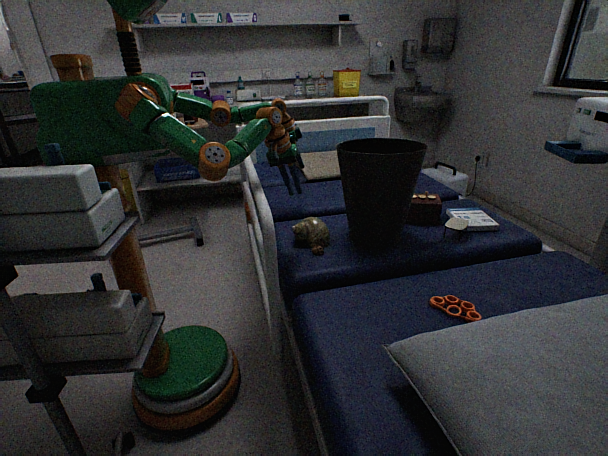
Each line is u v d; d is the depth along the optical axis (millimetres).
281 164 961
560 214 2415
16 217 602
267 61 3010
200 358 1336
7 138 3830
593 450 387
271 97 2812
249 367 1516
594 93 2064
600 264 1664
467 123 3217
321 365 678
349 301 844
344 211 1383
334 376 649
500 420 441
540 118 2473
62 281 2154
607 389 447
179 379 1250
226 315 1828
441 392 502
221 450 1196
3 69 7013
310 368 708
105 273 2222
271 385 1430
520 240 1094
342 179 1043
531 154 2583
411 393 610
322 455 695
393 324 768
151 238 2488
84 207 601
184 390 1210
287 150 931
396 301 839
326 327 766
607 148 1375
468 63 3104
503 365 499
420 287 885
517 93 2636
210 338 1431
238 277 2141
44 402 724
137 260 1103
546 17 2338
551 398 446
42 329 708
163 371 1272
